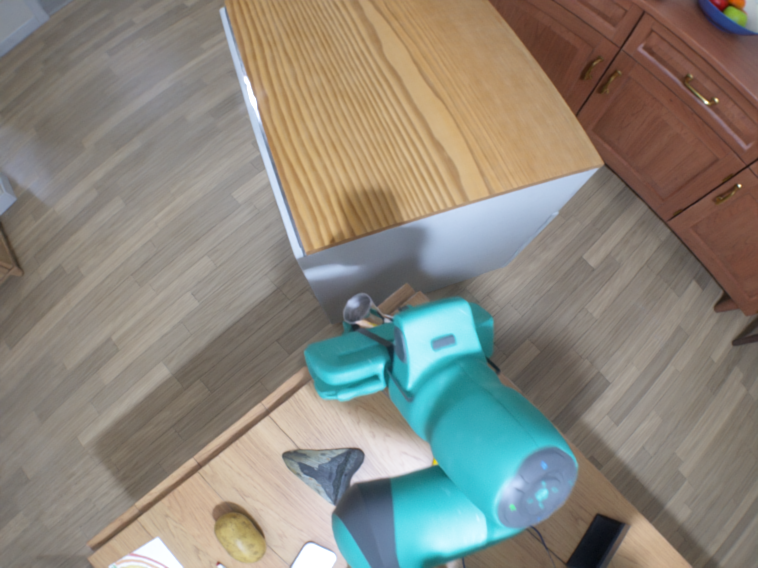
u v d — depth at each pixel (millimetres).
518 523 280
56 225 1612
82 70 1842
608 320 1559
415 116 858
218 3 1955
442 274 1357
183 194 1653
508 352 1523
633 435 1445
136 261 1578
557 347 1530
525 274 1598
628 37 1047
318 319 1539
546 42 1288
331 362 446
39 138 1731
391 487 348
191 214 1632
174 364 1483
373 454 725
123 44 1884
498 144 846
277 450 722
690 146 1131
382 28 925
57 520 1295
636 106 1199
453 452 311
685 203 1304
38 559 1237
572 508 700
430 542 314
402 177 821
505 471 275
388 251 945
